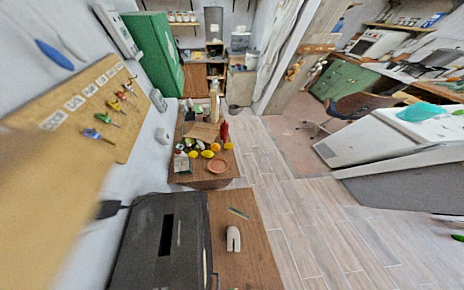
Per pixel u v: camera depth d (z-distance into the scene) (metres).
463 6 1.330
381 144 1.040
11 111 0.146
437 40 1.488
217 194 0.670
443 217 1.202
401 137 0.926
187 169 0.531
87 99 0.228
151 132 0.488
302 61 1.312
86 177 0.055
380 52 1.833
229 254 0.510
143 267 0.237
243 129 2.019
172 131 0.762
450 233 1.118
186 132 0.801
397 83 1.817
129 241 0.262
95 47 0.276
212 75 2.223
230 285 0.454
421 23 1.591
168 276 0.229
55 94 0.180
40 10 0.186
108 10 0.283
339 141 1.378
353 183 1.303
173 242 0.262
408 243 1.068
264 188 1.376
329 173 1.507
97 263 0.222
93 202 0.057
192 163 0.646
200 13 1.744
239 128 2.034
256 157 1.653
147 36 0.391
